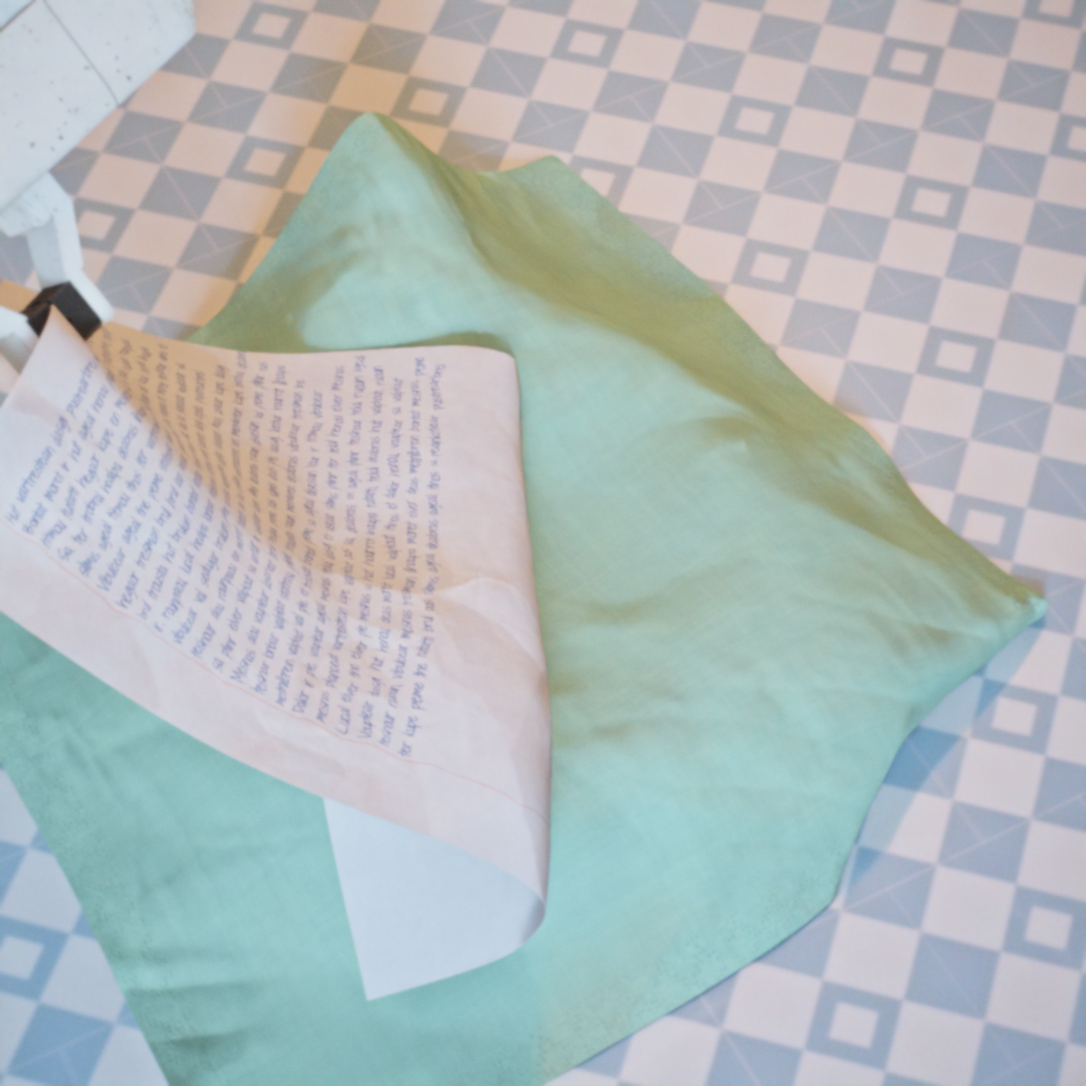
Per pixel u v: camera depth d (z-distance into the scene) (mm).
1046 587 953
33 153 812
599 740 865
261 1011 851
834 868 874
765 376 1006
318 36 1134
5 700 926
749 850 863
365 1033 846
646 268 1048
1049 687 927
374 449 912
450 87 1114
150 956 864
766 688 878
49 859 889
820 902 872
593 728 869
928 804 898
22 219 823
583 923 857
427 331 955
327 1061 842
